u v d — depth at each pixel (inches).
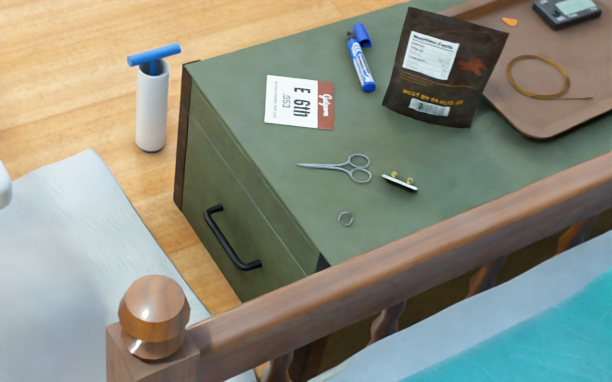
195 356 33.63
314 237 51.30
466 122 57.96
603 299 41.99
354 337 58.64
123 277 56.93
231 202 58.95
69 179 61.46
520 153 57.56
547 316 41.66
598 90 62.07
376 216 52.84
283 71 59.09
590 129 59.79
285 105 57.17
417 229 52.68
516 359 40.05
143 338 31.50
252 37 81.18
